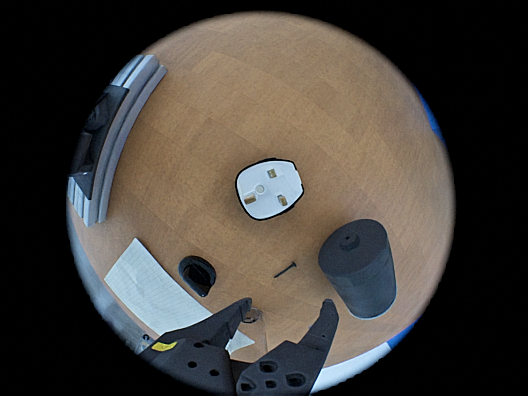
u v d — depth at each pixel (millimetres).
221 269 161
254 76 122
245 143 137
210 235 153
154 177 137
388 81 121
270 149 140
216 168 140
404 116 133
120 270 158
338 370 1128
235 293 170
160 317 179
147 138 128
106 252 151
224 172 141
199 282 144
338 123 136
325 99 130
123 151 127
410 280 205
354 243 111
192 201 145
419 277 211
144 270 158
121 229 146
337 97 129
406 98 126
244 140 137
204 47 106
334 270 110
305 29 102
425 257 197
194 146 134
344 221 158
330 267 116
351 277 94
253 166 119
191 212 147
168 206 144
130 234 148
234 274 163
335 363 277
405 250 180
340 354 254
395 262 182
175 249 154
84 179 85
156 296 168
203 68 115
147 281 162
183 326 184
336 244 137
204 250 156
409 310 255
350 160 145
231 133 134
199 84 120
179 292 167
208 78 119
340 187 150
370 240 105
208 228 151
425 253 194
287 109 132
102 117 68
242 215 150
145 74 84
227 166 141
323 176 147
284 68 120
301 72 122
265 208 127
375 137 140
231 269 162
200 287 140
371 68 117
